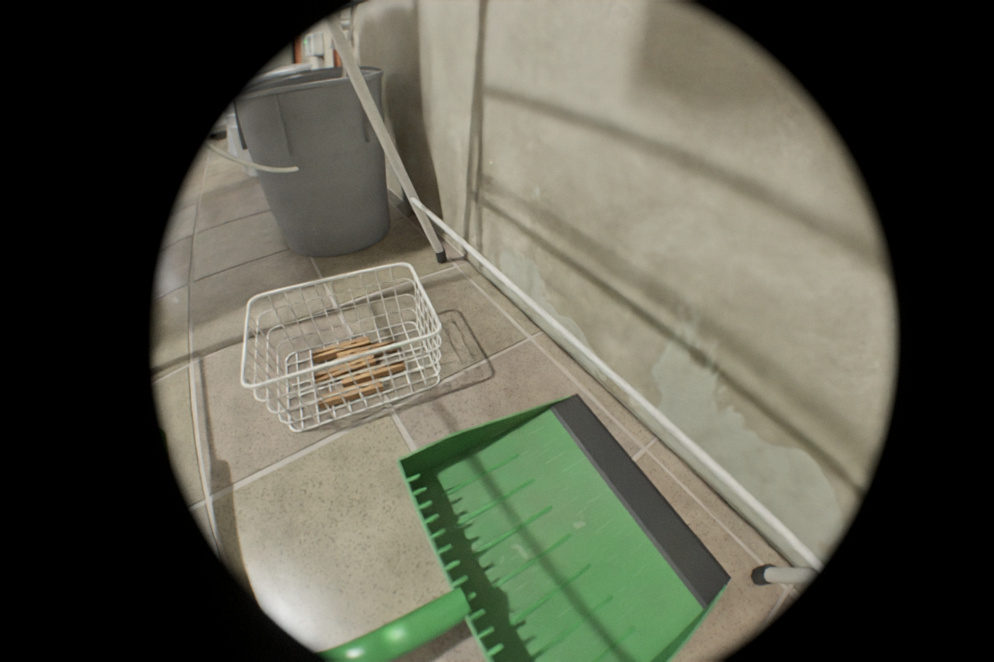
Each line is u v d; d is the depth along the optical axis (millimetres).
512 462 328
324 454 313
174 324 400
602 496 312
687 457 343
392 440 333
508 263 474
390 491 297
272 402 344
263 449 305
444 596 206
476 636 193
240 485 278
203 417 316
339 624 217
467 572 256
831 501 225
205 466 280
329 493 288
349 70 311
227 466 286
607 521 296
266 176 434
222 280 476
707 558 279
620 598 251
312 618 215
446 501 295
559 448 343
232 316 425
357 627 218
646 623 238
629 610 245
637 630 234
